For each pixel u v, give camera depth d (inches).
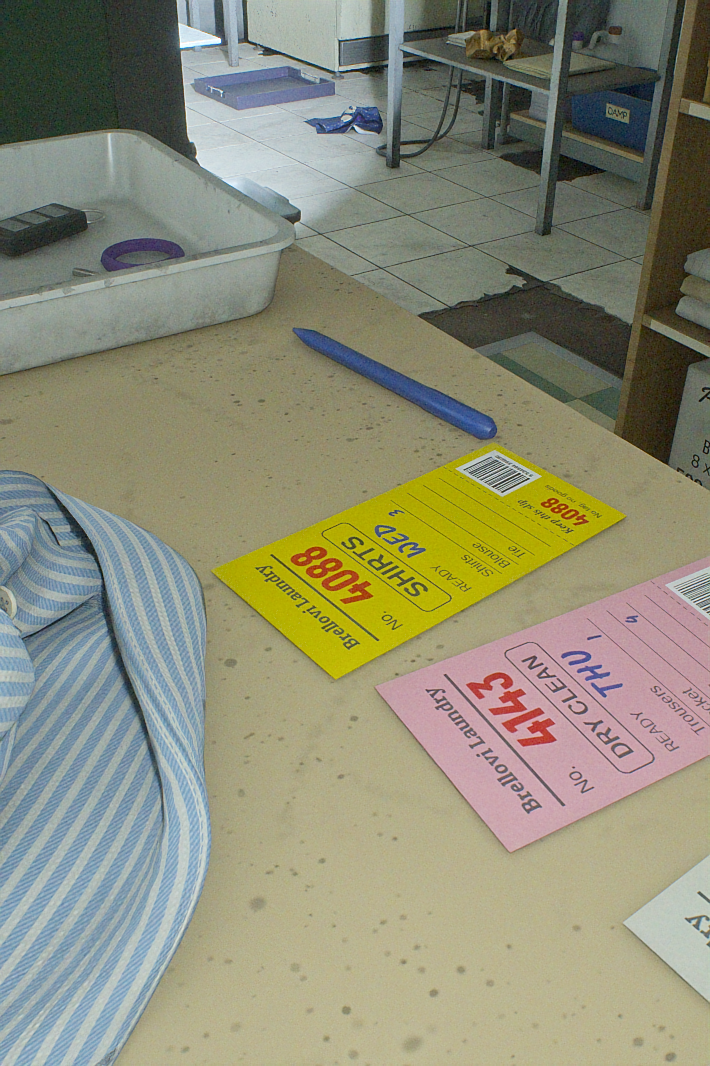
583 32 157.98
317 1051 9.87
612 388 97.53
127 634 12.81
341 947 10.76
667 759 12.76
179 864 10.83
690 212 66.75
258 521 16.83
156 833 11.64
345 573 15.66
